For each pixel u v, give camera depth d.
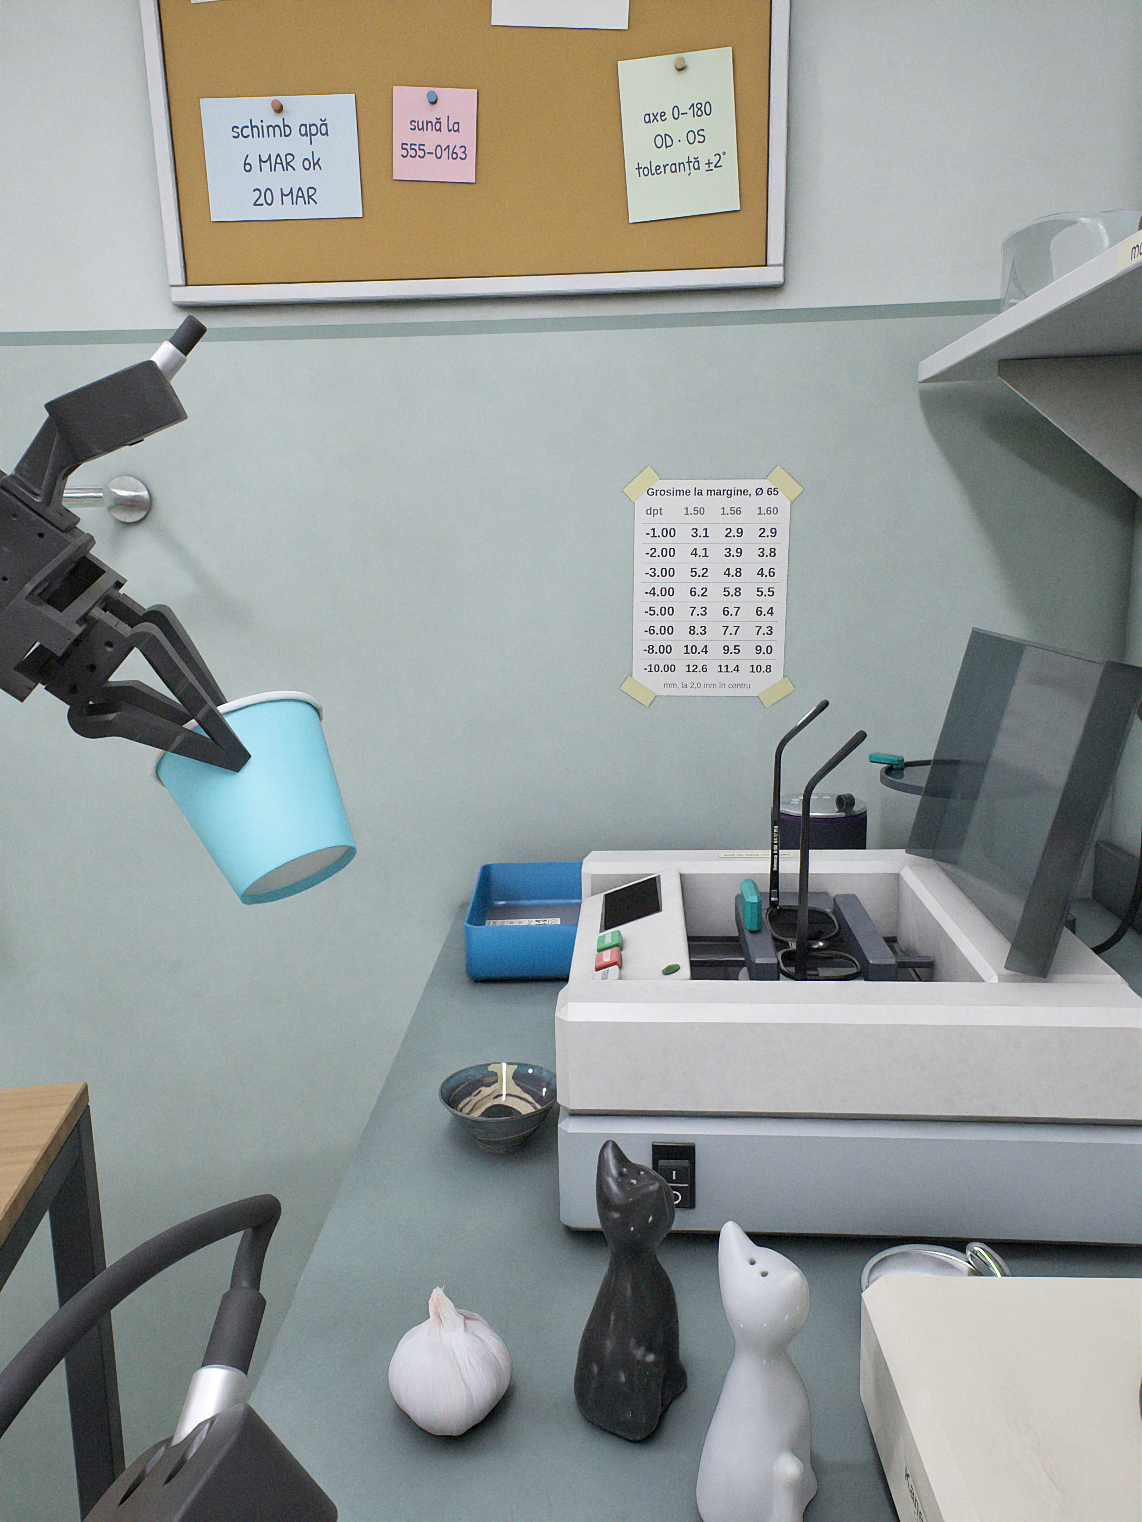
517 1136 0.669
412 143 1.009
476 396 1.062
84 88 1.025
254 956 1.183
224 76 1.007
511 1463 0.454
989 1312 0.433
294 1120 1.218
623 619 1.097
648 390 1.054
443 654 1.111
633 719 1.116
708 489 1.069
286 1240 1.247
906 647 1.091
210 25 1.000
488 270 1.028
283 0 0.993
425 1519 0.430
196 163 1.022
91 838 1.165
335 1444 0.467
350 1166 0.671
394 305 1.049
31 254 1.055
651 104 0.995
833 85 0.998
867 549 1.074
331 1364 0.511
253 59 1.003
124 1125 1.228
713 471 1.066
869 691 1.101
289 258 1.034
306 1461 0.459
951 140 1.003
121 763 1.148
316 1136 1.221
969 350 0.869
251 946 1.181
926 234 1.018
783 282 1.031
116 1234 1.254
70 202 1.044
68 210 1.046
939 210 1.014
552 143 1.006
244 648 1.119
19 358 1.073
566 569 1.090
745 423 1.056
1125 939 1.014
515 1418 0.477
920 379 1.005
